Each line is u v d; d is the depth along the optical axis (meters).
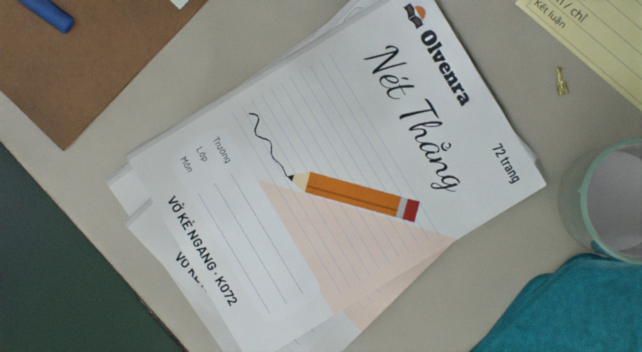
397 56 0.845
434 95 0.844
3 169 1.608
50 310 1.601
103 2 0.856
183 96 0.856
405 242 0.840
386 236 0.841
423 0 0.846
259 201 0.842
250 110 0.844
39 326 1.601
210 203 0.843
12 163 1.608
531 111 0.854
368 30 0.845
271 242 0.841
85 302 1.601
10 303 1.602
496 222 0.851
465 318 0.849
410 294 0.850
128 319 1.600
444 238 0.840
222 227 0.842
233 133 0.844
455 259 0.851
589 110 0.853
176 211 0.843
